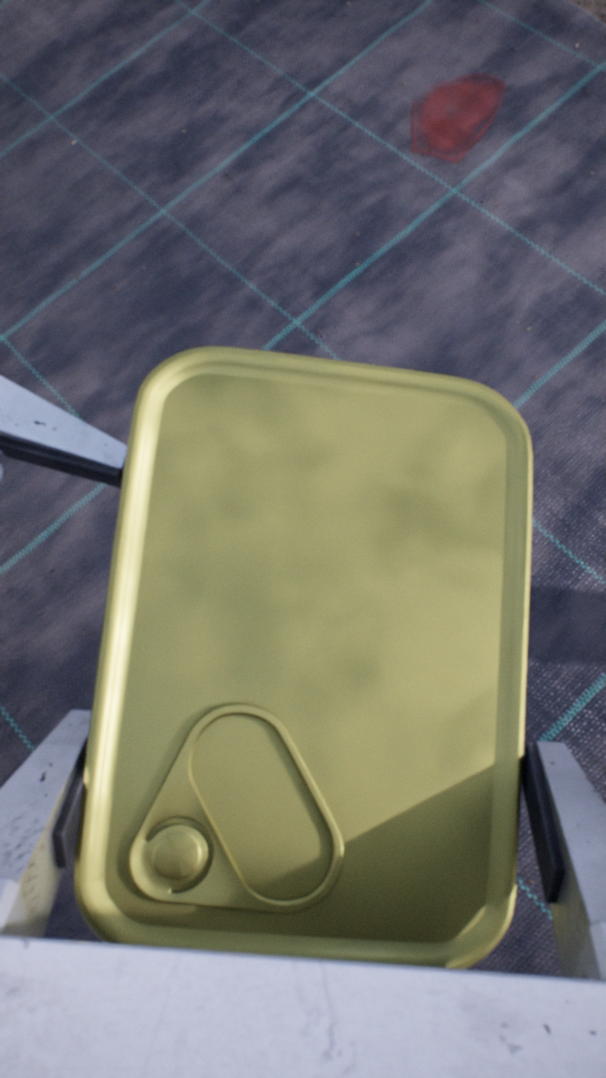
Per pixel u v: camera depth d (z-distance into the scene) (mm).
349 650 181
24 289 656
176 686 175
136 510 180
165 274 642
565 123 641
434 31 697
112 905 166
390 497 188
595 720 477
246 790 173
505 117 651
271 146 675
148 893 166
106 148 700
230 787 173
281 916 170
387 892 173
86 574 557
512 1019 112
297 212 646
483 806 179
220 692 176
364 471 188
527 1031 111
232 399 188
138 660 175
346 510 186
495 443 193
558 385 559
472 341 581
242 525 183
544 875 162
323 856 173
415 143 654
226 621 179
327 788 175
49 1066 105
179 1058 106
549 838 161
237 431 187
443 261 609
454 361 577
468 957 171
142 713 173
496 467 192
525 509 189
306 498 186
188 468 184
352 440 189
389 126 665
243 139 682
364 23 712
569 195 615
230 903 167
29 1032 108
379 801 176
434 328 589
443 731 180
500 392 563
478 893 175
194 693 176
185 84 715
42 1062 105
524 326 580
